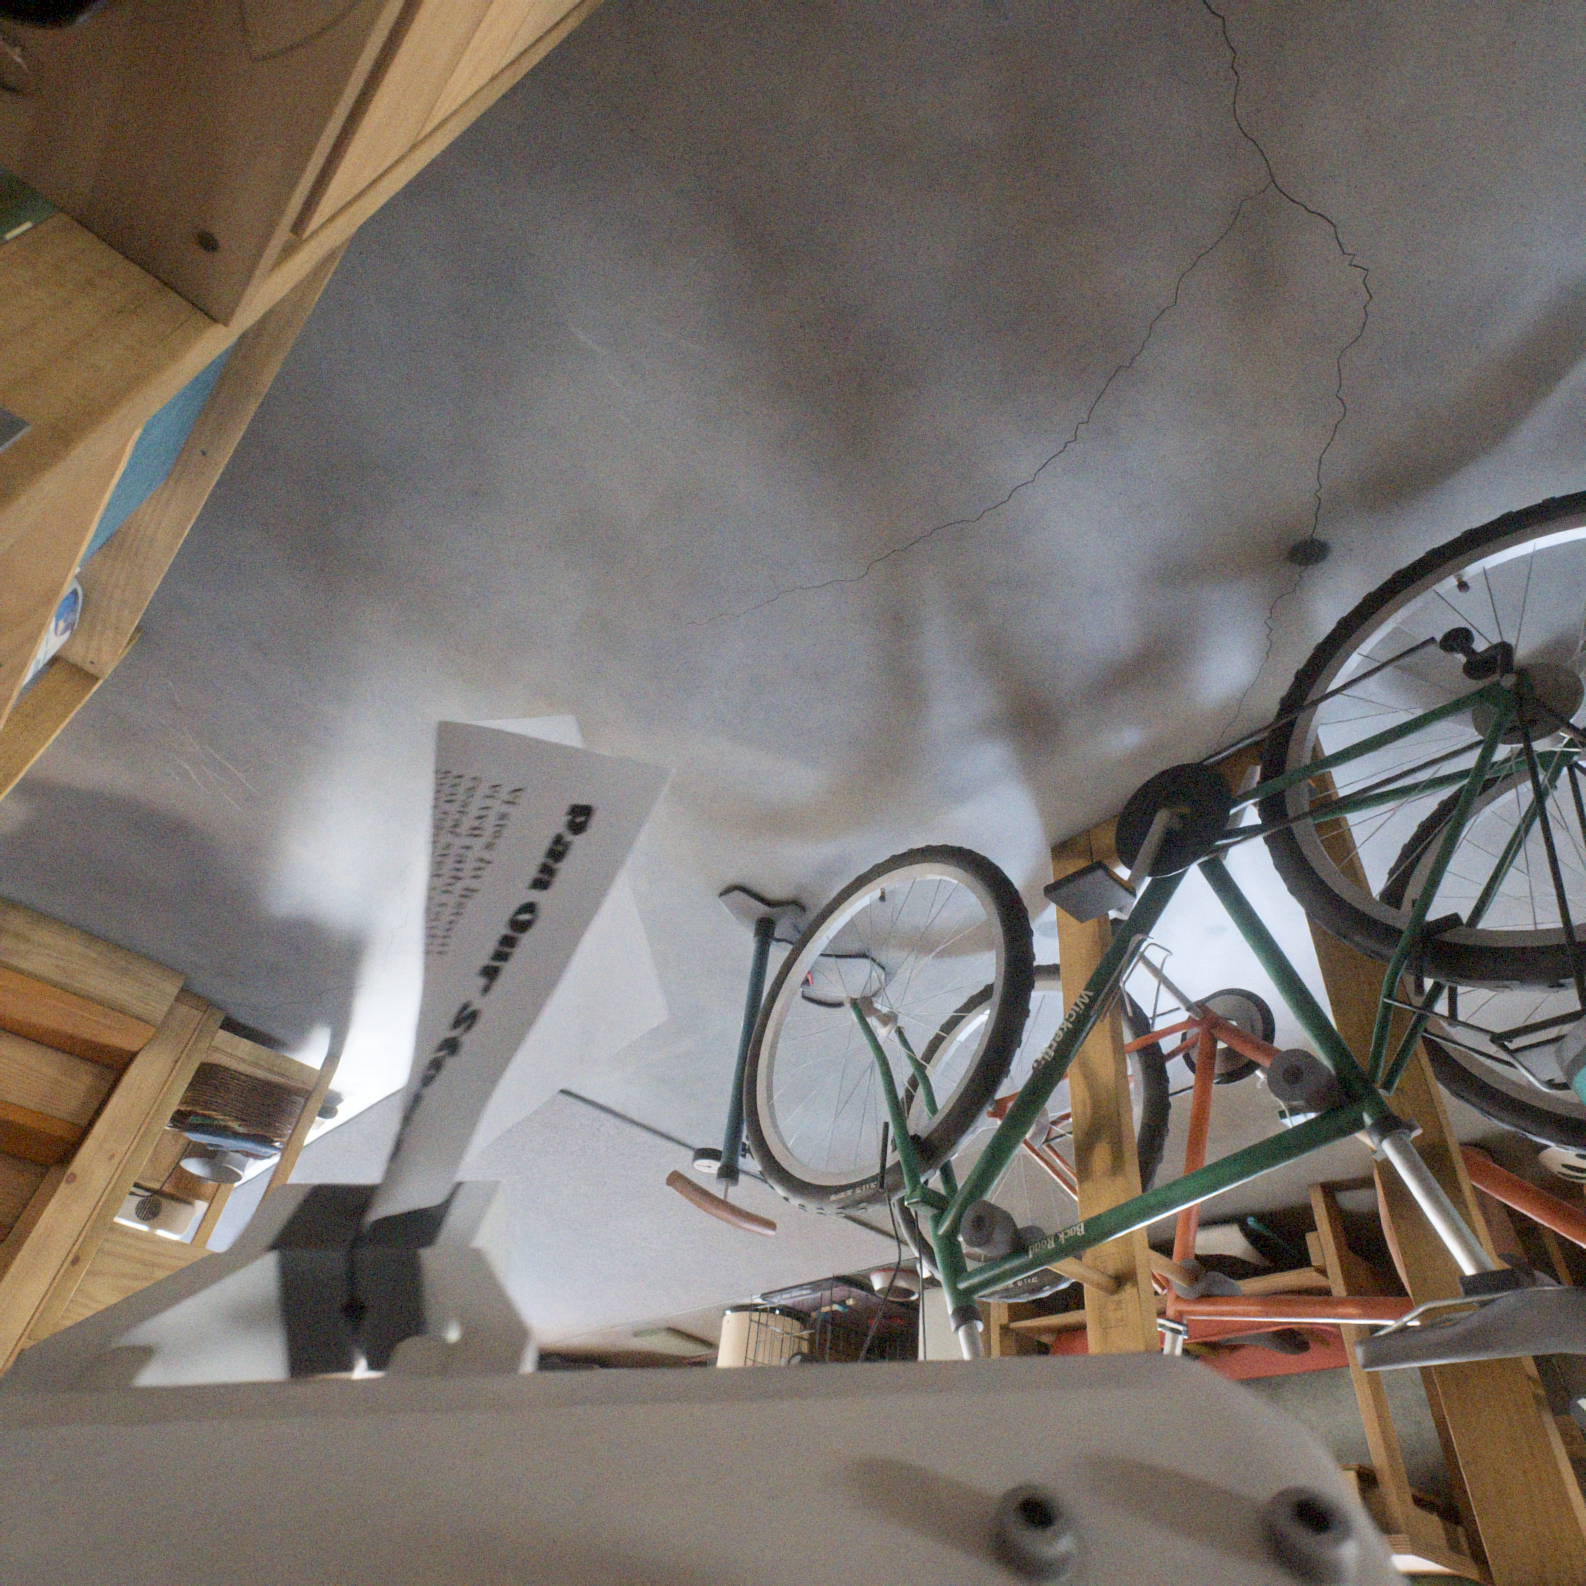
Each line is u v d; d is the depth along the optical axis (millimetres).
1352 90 1064
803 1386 94
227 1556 77
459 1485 83
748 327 1303
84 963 2534
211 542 1630
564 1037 204
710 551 1561
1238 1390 95
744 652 1702
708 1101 2948
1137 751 1787
